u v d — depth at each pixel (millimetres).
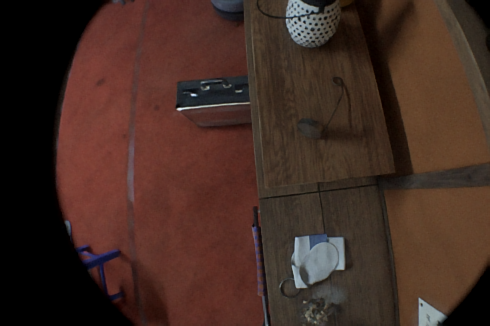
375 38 463
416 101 353
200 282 1181
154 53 1501
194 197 1288
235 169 1330
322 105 385
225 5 1383
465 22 233
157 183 1300
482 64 219
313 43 369
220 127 1386
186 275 1187
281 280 481
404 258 432
